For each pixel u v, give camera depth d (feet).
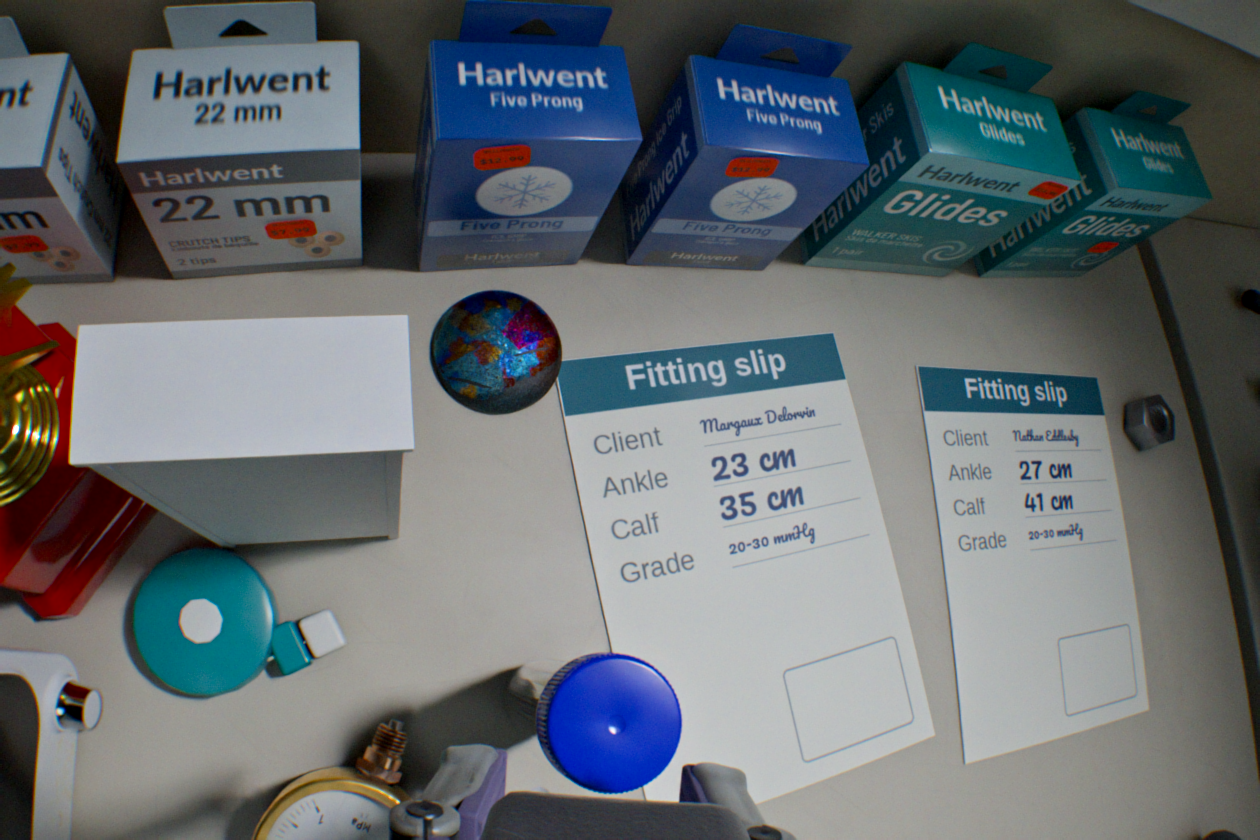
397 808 0.383
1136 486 1.445
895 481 1.243
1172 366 1.600
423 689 0.914
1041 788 1.168
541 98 0.845
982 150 1.029
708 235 1.130
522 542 1.015
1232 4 0.907
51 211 0.733
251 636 0.816
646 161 1.095
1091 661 1.273
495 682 0.948
